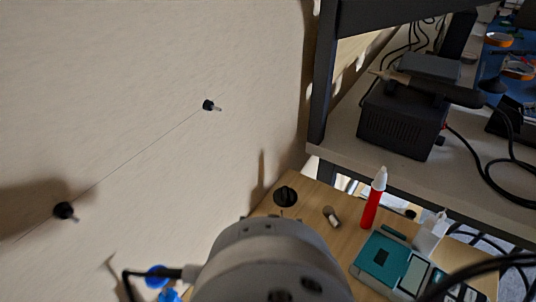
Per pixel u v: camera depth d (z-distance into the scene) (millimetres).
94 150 261
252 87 446
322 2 490
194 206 425
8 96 194
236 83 408
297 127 663
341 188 1468
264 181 611
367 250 499
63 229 262
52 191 241
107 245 312
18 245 233
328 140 686
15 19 184
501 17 1284
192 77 332
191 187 403
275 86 507
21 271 243
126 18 243
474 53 979
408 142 614
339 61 621
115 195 298
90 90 239
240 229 178
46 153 227
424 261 490
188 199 407
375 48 1045
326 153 670
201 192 428
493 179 594
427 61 775
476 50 1043
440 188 578
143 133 301
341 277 132
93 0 217
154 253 384
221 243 173
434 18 1249
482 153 651
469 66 954
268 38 436
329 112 834
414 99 617
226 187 485
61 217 247
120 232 321
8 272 234
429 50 1044
